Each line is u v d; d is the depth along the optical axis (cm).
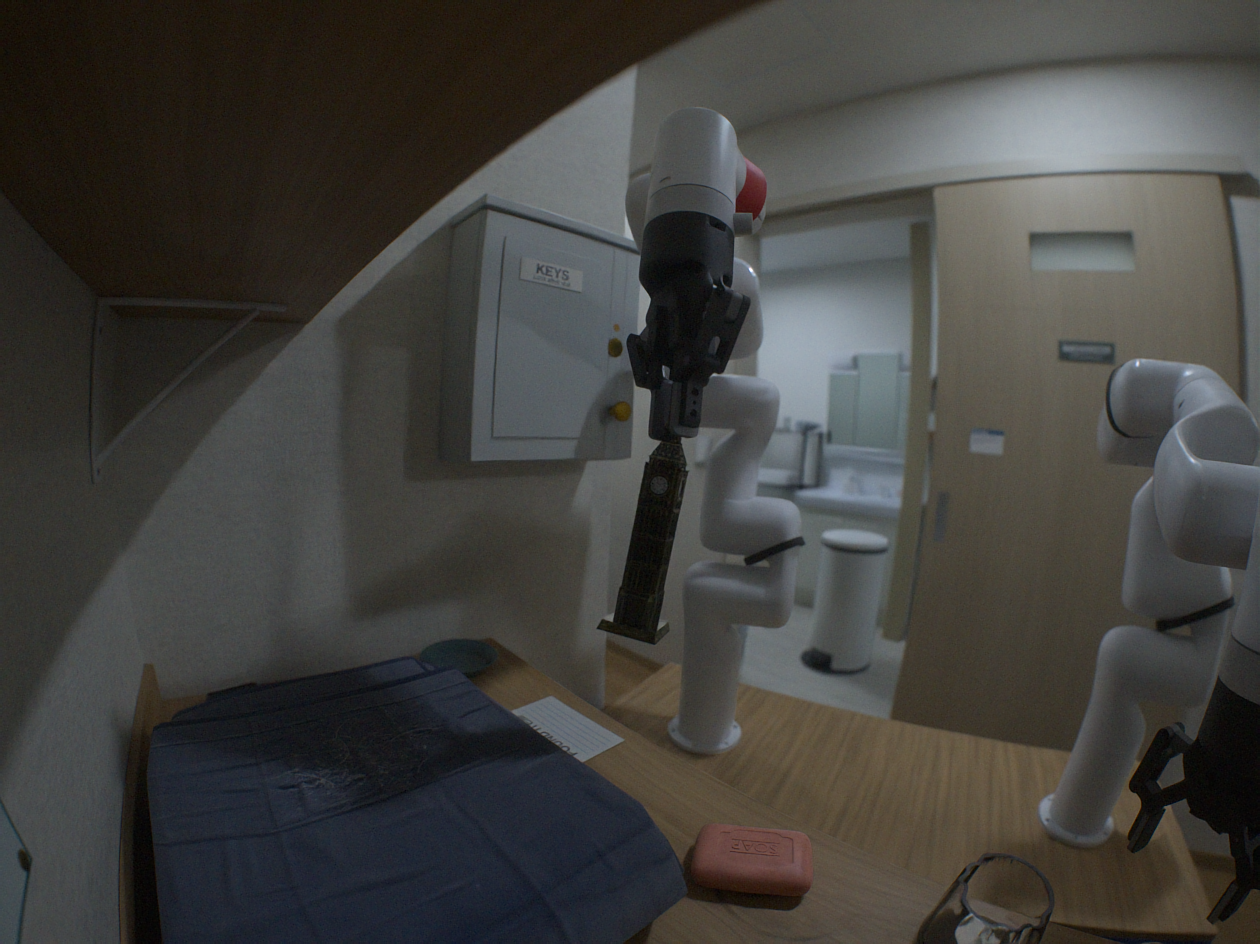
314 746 30.5
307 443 55.0
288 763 27.8
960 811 58.8
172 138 11.9
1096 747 47.7
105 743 22.9
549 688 62.6
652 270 37.5
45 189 11.1
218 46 8.3
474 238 59.3
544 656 85.0
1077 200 104.9
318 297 40.4
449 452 65.2
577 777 31.8
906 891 29.7
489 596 76.3
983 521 135.8
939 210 135.8
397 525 64.8
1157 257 91.4
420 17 9.5
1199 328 86.0
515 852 24.4
